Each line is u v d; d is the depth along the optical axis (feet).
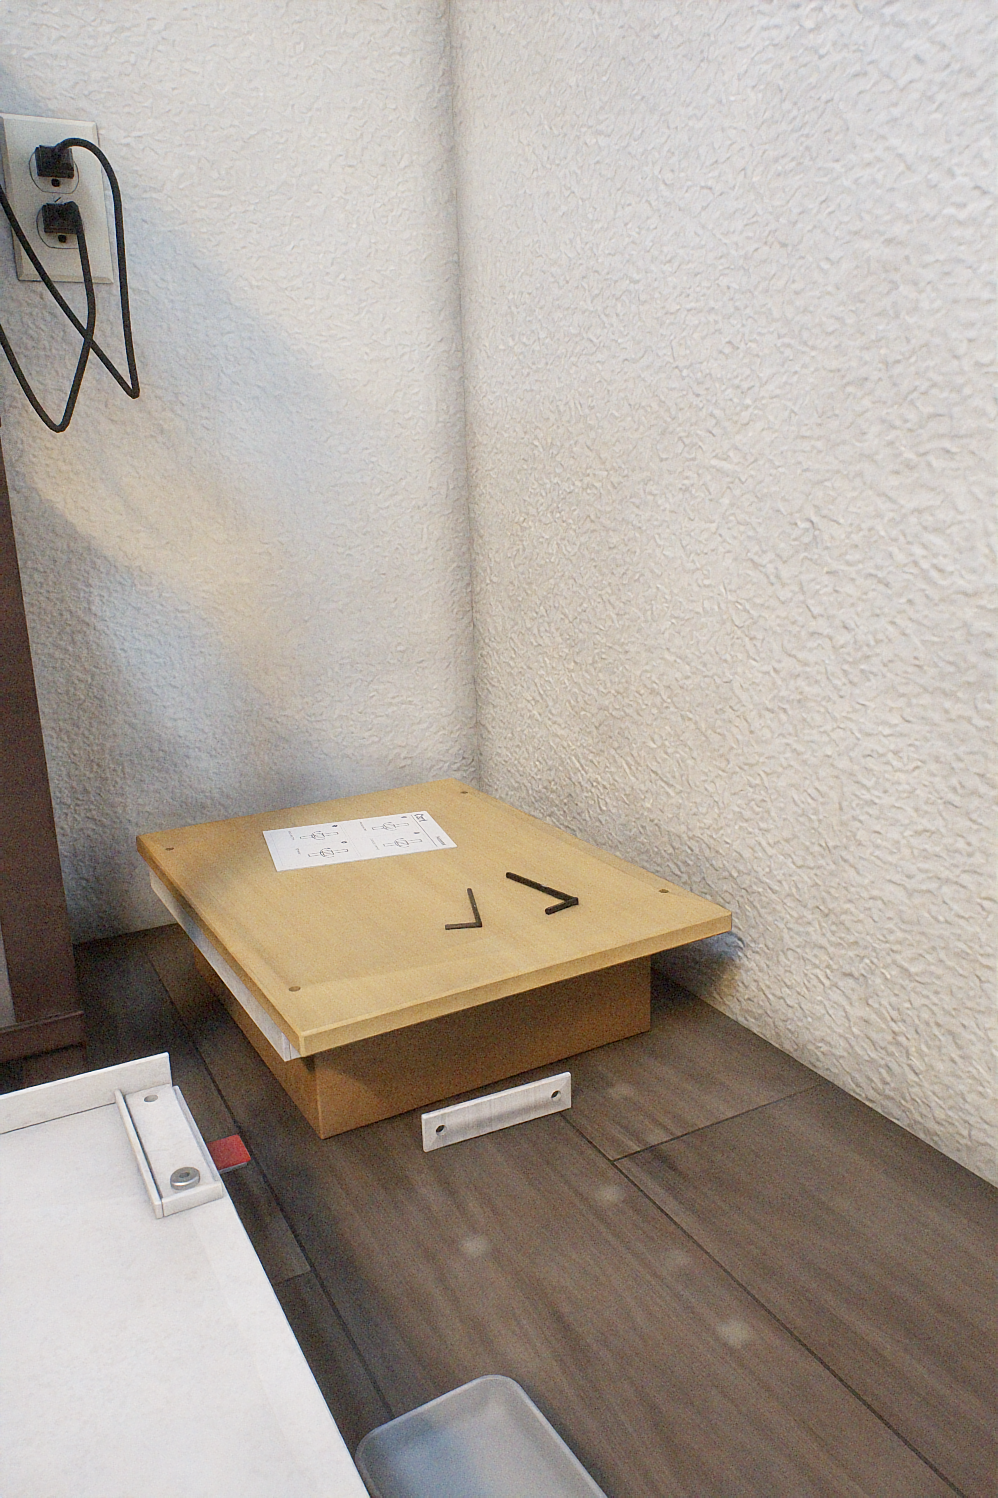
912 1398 1.566
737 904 2.559
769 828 2.419
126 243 2.877
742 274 2.242
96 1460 1.190
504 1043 2.392
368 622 3.406
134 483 3.009
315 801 3.449
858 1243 1.876
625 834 2.943
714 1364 1.636
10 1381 1.298
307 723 3.383
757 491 2.296
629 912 2.408
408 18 3.085
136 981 2.945
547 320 2.912
